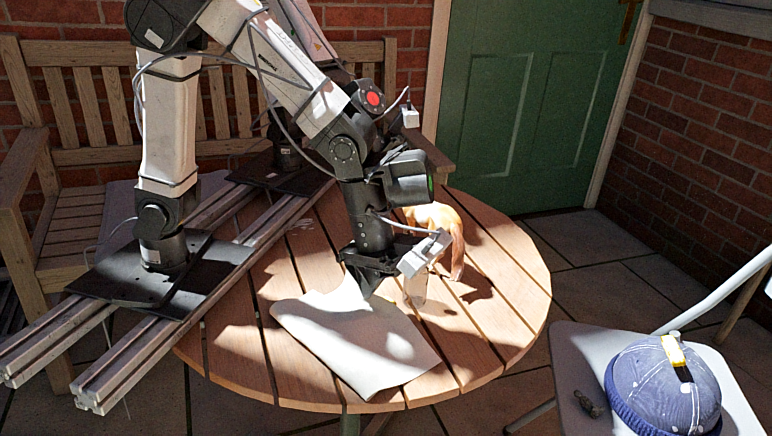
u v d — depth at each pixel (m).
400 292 0.886
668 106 2.281
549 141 2.472
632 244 2.475
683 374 0.969
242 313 0.817
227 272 0.828
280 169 1.139
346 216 1.096
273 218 0.990
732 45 1.997
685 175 2.244
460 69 2.111
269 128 1.092
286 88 0.632
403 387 0.712
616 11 2.239
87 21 1.601
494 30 2.081
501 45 2.125
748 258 2.037
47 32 1.582
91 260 1.387
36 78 1.628
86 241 1.459
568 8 2.150
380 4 1.875
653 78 2.335
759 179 1.962
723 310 2.088
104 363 0.663
